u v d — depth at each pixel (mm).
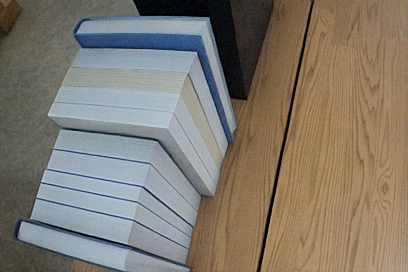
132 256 268
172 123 279
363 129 498
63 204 282
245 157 486
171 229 374
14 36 2628
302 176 478
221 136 446
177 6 327
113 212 279
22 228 262
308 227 459
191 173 383
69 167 290
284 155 486
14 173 2215
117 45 295
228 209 465
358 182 476
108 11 2644
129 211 279
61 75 2453
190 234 452
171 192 353
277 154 487
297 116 503
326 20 558
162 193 329
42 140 2287
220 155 464
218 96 371
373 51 539
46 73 2468
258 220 461
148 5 328
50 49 2545
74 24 2619
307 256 449
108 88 285
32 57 2530
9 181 2197
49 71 2472
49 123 2326
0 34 2654
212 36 304
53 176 288
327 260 447
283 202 468
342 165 482
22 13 2722
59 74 2457
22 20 2689
